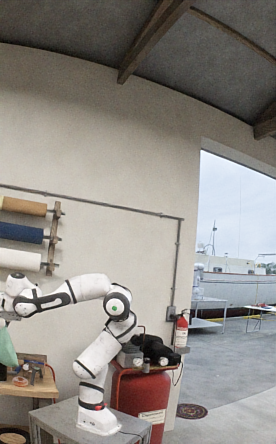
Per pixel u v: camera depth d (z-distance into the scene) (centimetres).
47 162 187.3
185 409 249.2
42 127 187.7
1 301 111.2
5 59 176.4
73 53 207.8
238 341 579.0
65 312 181.1
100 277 109.8
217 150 279.7
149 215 218.6
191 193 239.2
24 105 182.4
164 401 153.7
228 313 905.6
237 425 206.4
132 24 186.6
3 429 130.5
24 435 133.1
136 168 218.3
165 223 224.2
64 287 107.2
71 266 187.3
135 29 191.3
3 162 172.8
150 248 215.8
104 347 106.2
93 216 198.6
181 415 234.4
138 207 215.2
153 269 214.9
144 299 208.6
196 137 249.8
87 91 206.4
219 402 265.5
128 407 146.7
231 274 887.4
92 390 104.5
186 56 218.4
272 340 574.7
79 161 198.1
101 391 106.6
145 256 213.2
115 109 215.9
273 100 262.5
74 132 198.5
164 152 231.8
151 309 210.2
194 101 255.4
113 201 206.7
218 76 238.6
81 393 105.1
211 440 182.1
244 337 619.6
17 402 153.4
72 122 198.5
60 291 105.5
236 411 238.5
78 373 99.5
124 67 206.3
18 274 112.1
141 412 145.0
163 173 228.8
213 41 202.1
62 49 202.1
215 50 211.0
